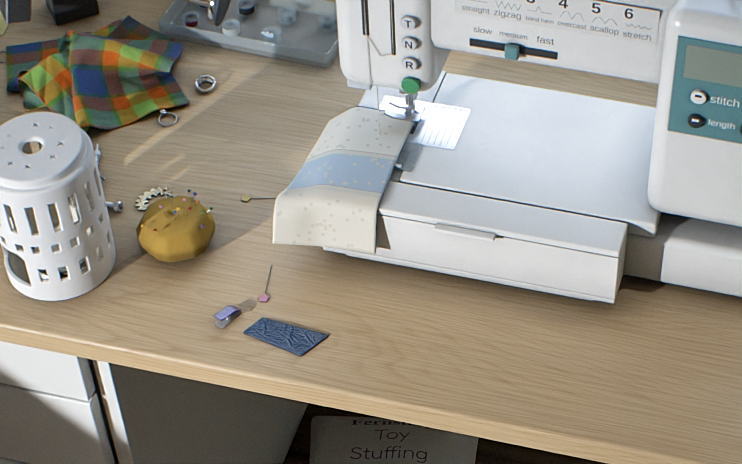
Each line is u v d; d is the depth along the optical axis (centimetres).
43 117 142.9
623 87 168.4
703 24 128.2
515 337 146.2
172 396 175.7
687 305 148.8
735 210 142.0
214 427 192.2
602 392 142.2
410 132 151.8
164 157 161.5
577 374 143.5
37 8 177.7
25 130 142.0
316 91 167.9
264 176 159.6
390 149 149.7
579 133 151.9
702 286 148.4
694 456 137.8
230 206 156.9
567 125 152.6
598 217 145.1
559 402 141.5
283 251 153.0
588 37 133.4
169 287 150.1
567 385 142.7
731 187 140.1
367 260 152.3
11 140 141.3
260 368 143.9
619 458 139.4
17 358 156.1
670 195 142.6
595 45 133.8
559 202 145.9
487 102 154.7
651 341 146.0
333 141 151.4
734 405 141.4
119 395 160.5
